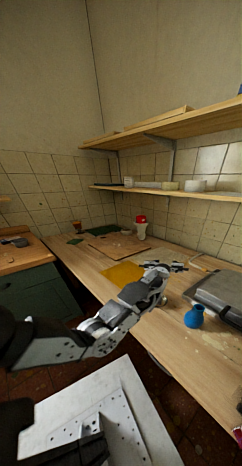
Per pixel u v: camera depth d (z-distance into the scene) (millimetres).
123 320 305
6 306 822
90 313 1358
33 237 1052
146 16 651
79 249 1031
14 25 703
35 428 481
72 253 976
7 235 1084
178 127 603
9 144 884
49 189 1124
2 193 972
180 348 435
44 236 1275
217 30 534
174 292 649
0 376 924
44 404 532
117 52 807
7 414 128
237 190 728
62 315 1137
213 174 769
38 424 489
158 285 395
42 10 728
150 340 456
